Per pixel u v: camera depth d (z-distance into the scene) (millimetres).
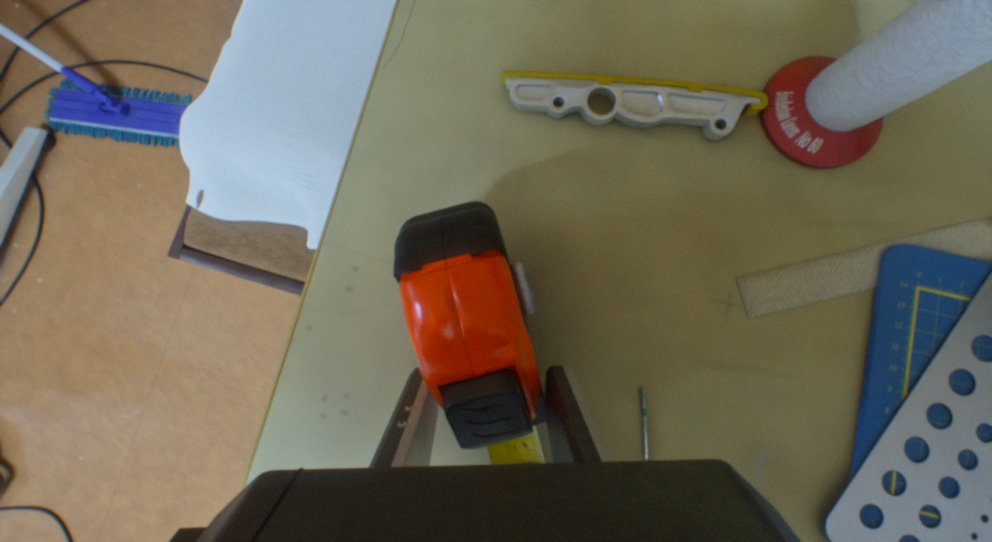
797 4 199
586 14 201
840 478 171
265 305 968
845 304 180
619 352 180
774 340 179
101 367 957
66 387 953
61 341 967
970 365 171
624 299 183
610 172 190
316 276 187
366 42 476
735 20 199
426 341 105
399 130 195
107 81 1051
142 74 1052
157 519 911
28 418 946
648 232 186
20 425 944
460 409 103
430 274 106
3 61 1065
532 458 162
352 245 188
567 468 72
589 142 192
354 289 186
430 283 105
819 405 175
